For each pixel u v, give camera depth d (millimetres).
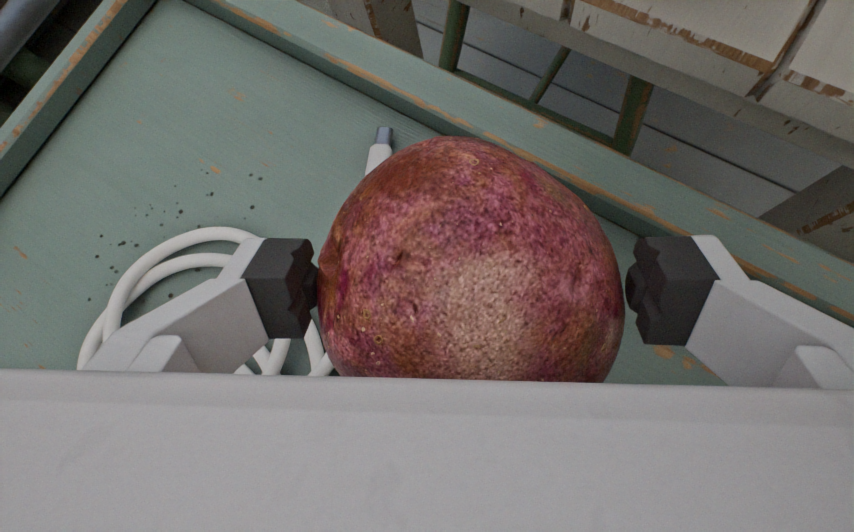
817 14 179
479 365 83
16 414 56
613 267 95
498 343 82
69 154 271
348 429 52
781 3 182
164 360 73
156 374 62
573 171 202
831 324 71
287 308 95
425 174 87
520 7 285
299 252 99
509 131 212
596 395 54
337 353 93
